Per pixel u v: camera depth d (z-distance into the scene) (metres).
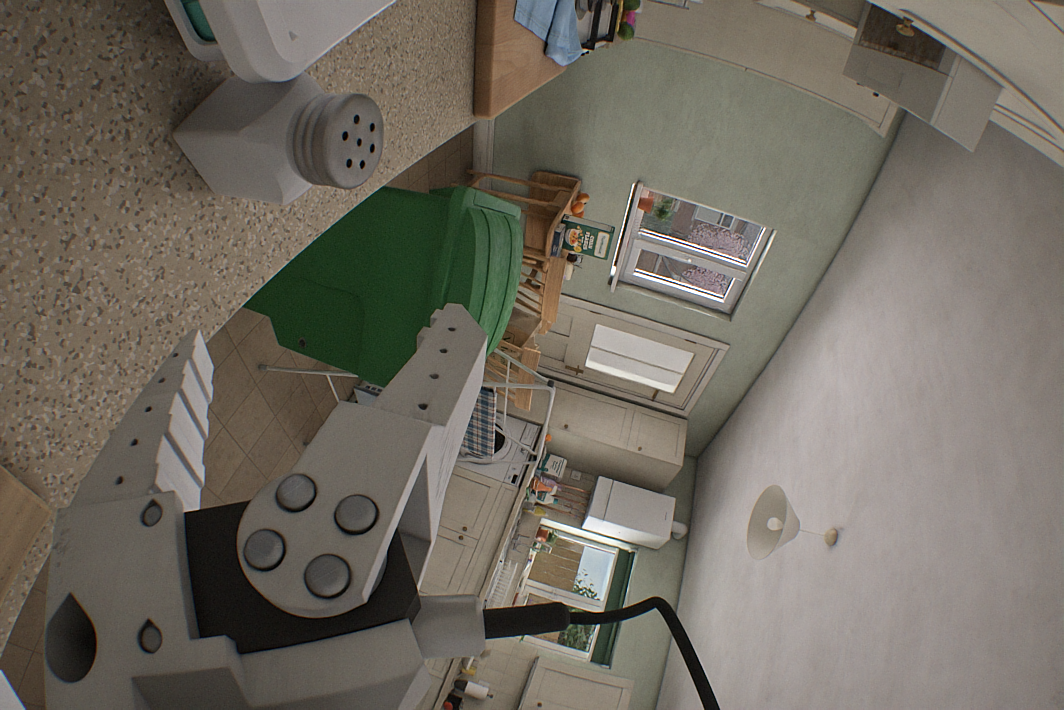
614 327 3.314
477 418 1.594
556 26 0.489
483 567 2.750
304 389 1.671
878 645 0.995
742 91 1.846
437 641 0.057
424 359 0.097
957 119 0.470
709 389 3.446
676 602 3.167
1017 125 0.553
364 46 0.236
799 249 2.352
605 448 3.570
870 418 1.580
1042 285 0.691
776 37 1.281
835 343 2.080
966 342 1.047
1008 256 0.853
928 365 1.251
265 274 0.234
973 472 0.881
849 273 2.059
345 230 0.933
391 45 0.261
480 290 0.977
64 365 0.113
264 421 1.452
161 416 0.070
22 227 0.079
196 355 0.089
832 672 1.150
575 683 2.462
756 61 1.388
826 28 1.131
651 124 2.155
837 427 1.845
